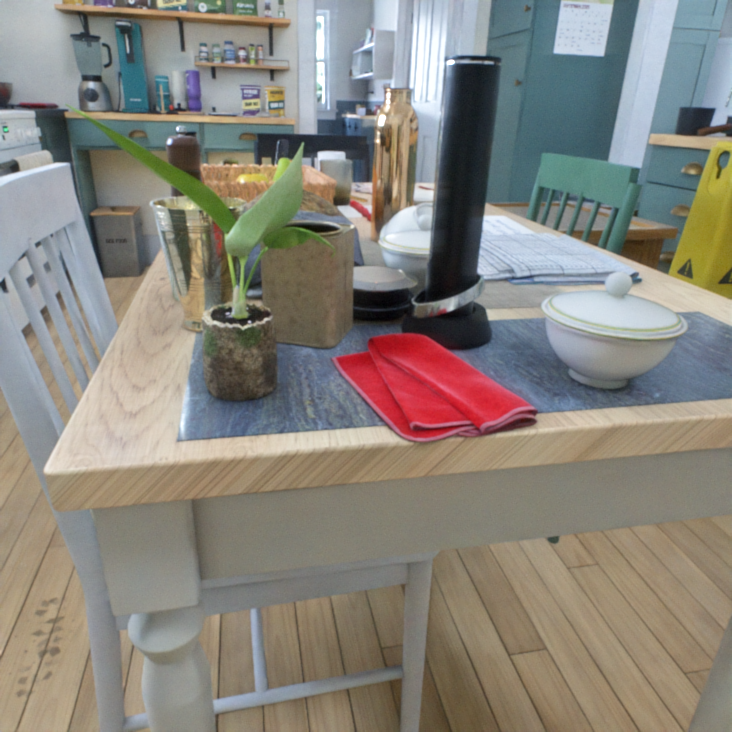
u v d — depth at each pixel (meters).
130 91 3.123
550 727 0.976
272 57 3.336
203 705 0.506
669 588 1.274
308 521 0.456
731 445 0.461
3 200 0.578
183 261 0.535
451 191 0.509
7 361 0.517
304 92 3.429
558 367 0.518
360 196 1.500
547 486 0.493
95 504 0.365
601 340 0.437
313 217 0.798
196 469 0.369
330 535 0.466
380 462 0.397
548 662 1.092
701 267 1.332
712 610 1.221
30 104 2.903
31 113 2.621
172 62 3.245
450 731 0.965
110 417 0.413
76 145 3.023
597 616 1.196
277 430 0.402
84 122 2.986
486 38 3.528
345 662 1.078
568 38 3.033
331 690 0.811
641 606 1.225
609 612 1.207
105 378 0.470
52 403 0.609
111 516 0.392
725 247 1.299
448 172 0.504
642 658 1.107
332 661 1.079
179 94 3.206
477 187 0.508
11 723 0.953
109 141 3.045
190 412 0.421
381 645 1.115
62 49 3.117
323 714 0.984
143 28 3.152
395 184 0.927
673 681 1.064
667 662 1.100
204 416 0.416
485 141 0.494
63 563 1.285
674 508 0.537
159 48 3.205
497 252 0.864
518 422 0.416
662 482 0.519
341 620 1.166
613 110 3.248
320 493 0.447
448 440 0.402
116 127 3.025
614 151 3.278
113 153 3.374
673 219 2.086
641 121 3.174
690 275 1.367
